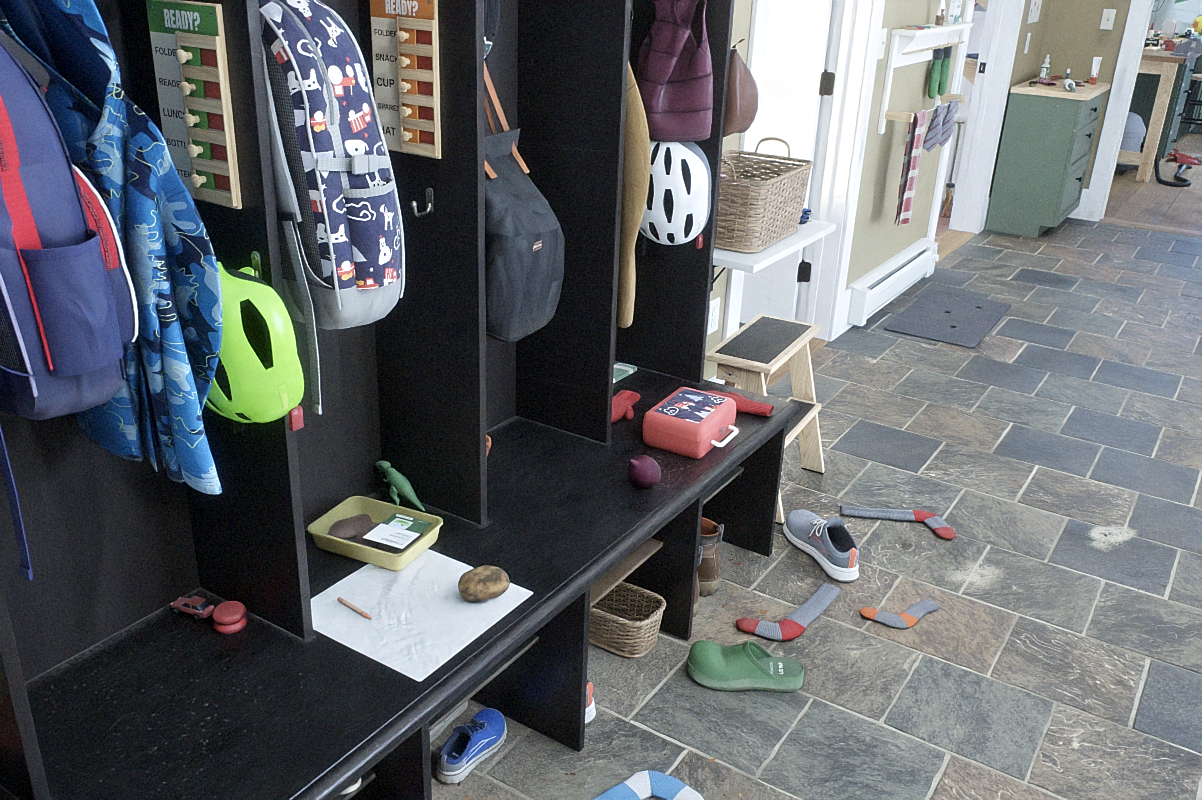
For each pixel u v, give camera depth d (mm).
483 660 1761
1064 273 5661
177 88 1492
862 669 2504
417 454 2184
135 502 1749
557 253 2121
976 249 6048
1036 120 6117
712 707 2362
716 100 2584
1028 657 2571
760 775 2175
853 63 4110
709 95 2496
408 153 1922
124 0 1505
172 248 1334
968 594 2814
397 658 1748
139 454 1514
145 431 1503
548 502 2247
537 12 2232
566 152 2307
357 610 1854
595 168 2280
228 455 1731
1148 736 2328
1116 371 4357
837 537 2960
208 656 1736
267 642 1776
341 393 2096
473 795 2095
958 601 2782
